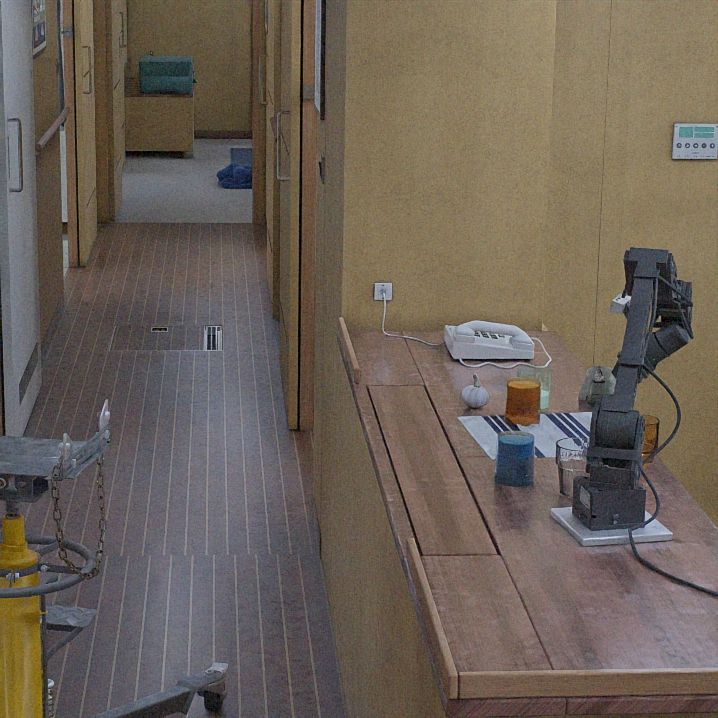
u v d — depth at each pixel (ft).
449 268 14.172
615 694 7.569
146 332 26.348
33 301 22.194
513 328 13.345
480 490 10.291
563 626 8.321
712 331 16.884
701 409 17.068
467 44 13.748
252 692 14.159
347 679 13.698
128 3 48.467
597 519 9.499
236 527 17.984
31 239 21.974
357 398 12.225
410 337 13.992
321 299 16.931
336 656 14.879
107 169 35.436
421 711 8.746
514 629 8.276
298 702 13.993
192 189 40.244
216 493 19.035
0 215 19.489
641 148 16.395
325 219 16.279
